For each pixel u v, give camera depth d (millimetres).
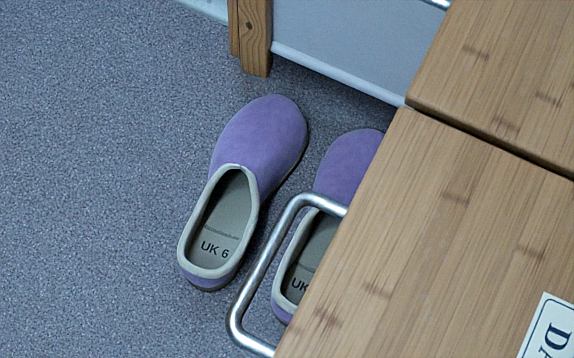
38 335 1238
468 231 636
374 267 627
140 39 1408
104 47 1402
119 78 1383
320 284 622
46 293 1260
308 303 617
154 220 1300
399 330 611
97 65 1391
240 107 1366
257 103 1313
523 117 669
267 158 1266
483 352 605
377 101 1318
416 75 682
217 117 1360
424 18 1115
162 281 1268
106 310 1252
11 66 1390
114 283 1266
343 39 1231
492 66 684
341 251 631
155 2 1432
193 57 1396
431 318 614
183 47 1403
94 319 1247
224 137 1285
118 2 1432
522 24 698
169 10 1427
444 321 613
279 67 1361
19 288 1262
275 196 1315
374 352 605
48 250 1283
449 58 686
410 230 637
